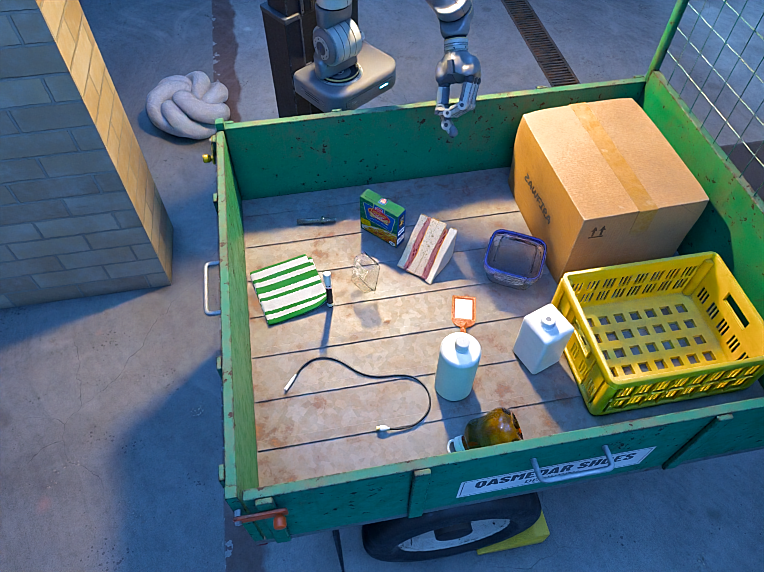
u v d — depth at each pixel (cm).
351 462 130.0
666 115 161.9
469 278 159.9
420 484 105.1
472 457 103.2
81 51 164.0
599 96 170.2
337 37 169.7
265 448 131.5
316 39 172.8
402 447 132.0
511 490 123.6
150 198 215.4
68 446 189.7
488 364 144.4
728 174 141.8
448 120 148.5
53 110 160.5
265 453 131.1
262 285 158.1
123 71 311.5
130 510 177.8
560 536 173.6
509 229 170.9
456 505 126.0
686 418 107.6
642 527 175.1
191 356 209.4
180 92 268.7
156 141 278.2
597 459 116.5
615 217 139.8
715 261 143.7
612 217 139.5
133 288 225.6
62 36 151.2
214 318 219.0
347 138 165.8
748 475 184.4
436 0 139.9
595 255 150.9
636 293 152.6
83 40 167.0
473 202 177.4
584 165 149.2
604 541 172.8
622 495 180.7
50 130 165.2
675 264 144.4
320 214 174.3
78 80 158.2
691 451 120.4
